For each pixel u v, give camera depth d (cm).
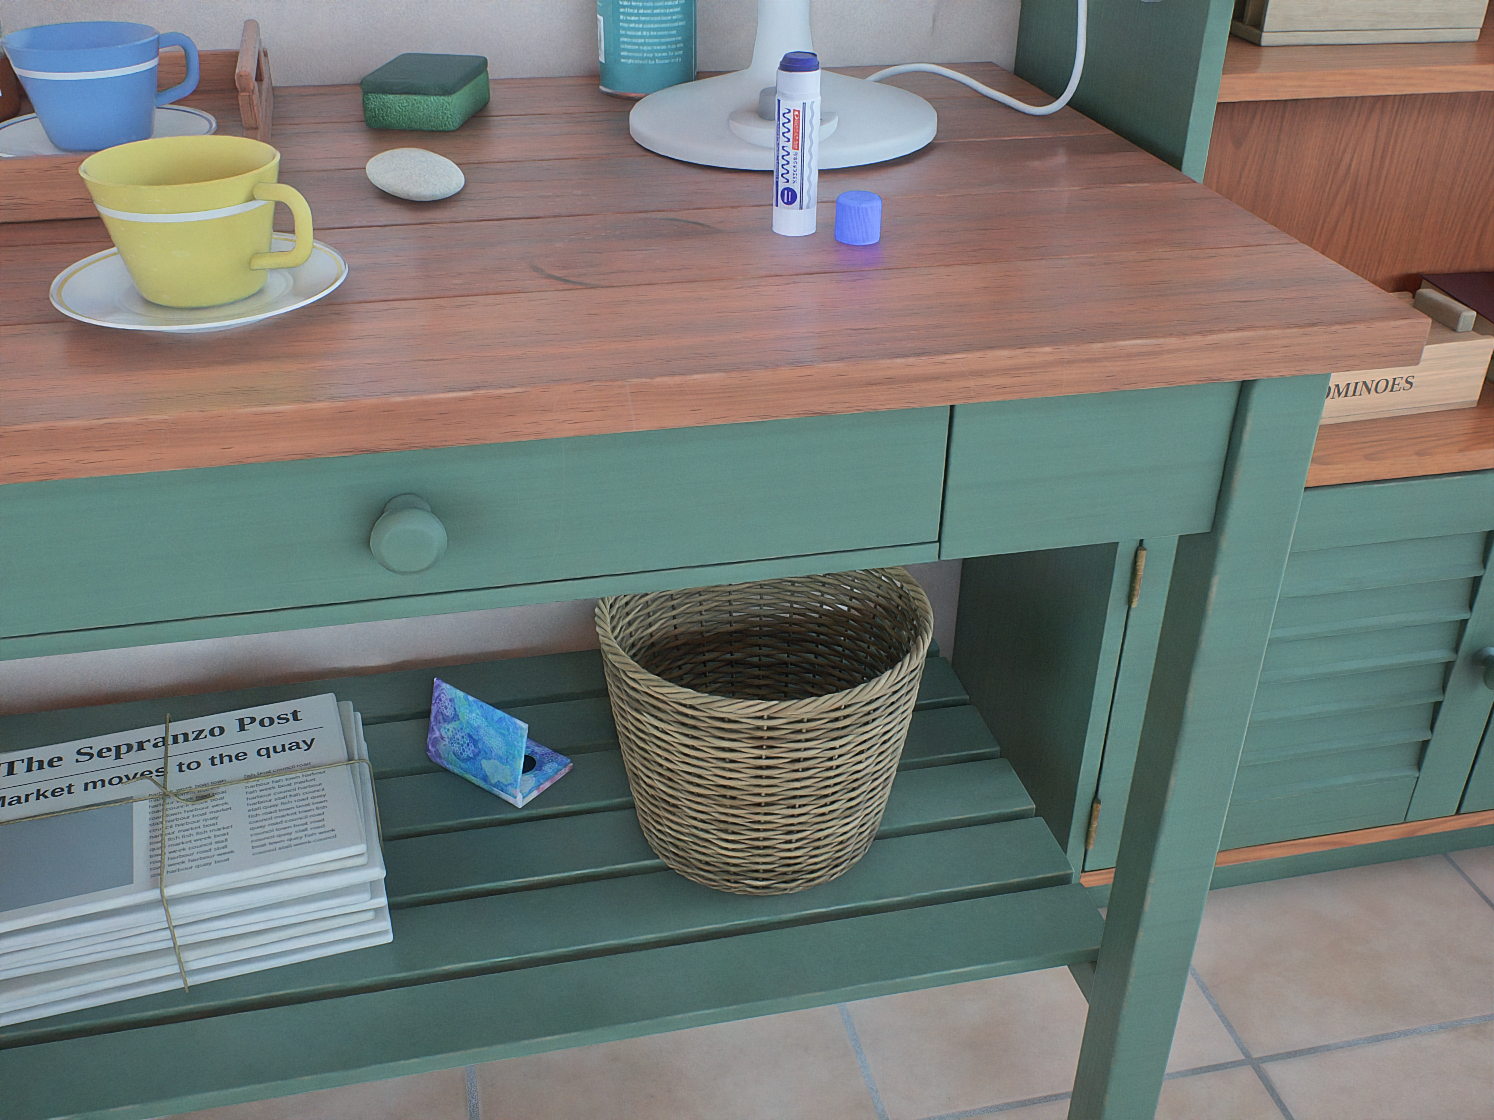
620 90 107.3
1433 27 104.0
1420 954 132.6
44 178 79.7
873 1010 126.0
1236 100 95.8
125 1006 99.5
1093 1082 103.1
